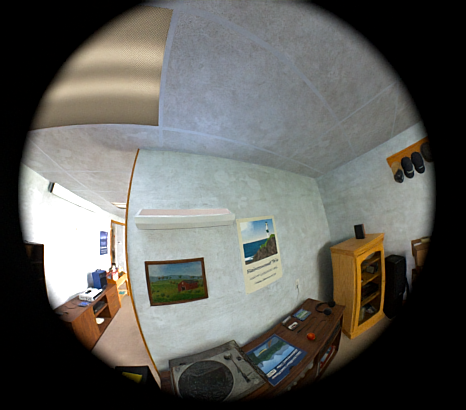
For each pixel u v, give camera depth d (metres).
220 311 0.581
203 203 0.813
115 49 0.153
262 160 1.150
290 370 0.202
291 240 1.069
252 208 0.983
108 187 1.138
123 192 1.365
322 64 0.283
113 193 1.329
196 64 0.323
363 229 0.888
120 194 1.408
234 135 0.789
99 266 1.520
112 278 1.534
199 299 0.554
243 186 1.022
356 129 0.662
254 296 0.712
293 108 0.571
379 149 0.832
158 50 0.228
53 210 0.639
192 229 0.720
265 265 0.845
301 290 0.914
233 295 0.660
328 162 1.281
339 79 0.325
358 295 0.572
